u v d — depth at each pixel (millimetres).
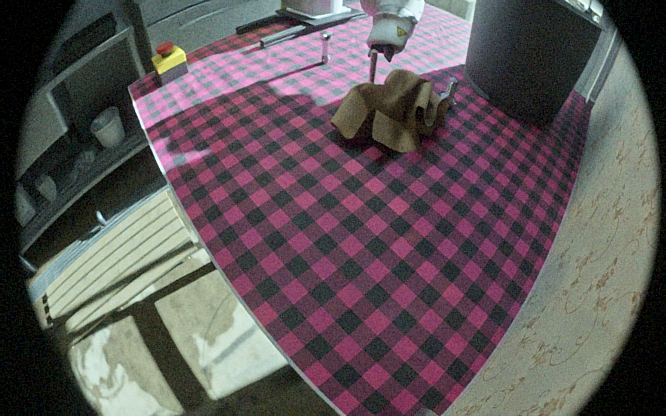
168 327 1034
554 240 335
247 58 574
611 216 184
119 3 1094
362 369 249
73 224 1273
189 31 1095
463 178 393
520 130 472
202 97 489
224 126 440
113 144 1348
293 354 256
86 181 1229
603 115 405
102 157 1342
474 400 196
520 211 363
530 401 119
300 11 671
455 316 280
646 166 139
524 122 490
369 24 706
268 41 593
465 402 208
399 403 227
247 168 390
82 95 1329
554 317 185
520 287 297
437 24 760
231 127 438
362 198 367
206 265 1227
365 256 322
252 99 482
